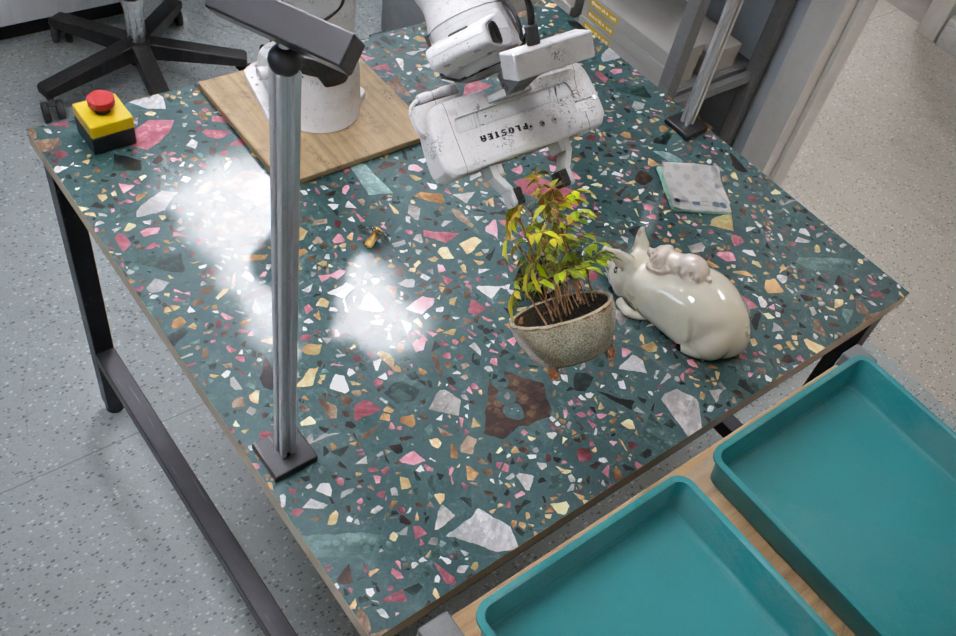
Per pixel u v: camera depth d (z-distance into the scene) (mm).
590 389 1358
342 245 1460
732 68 2419
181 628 1788
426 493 1204
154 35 2755
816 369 1778
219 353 1290
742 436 1079
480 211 1563
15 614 1754
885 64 3586
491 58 941
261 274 1395
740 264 1585
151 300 1330
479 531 1181
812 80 2373
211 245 1415
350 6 1474
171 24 2964
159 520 1920
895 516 1101
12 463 1946
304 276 1406
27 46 2813
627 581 989
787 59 2381
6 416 2013
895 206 3018
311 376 1291
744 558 992
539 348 944
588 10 2373
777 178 2680
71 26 2737
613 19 2312
